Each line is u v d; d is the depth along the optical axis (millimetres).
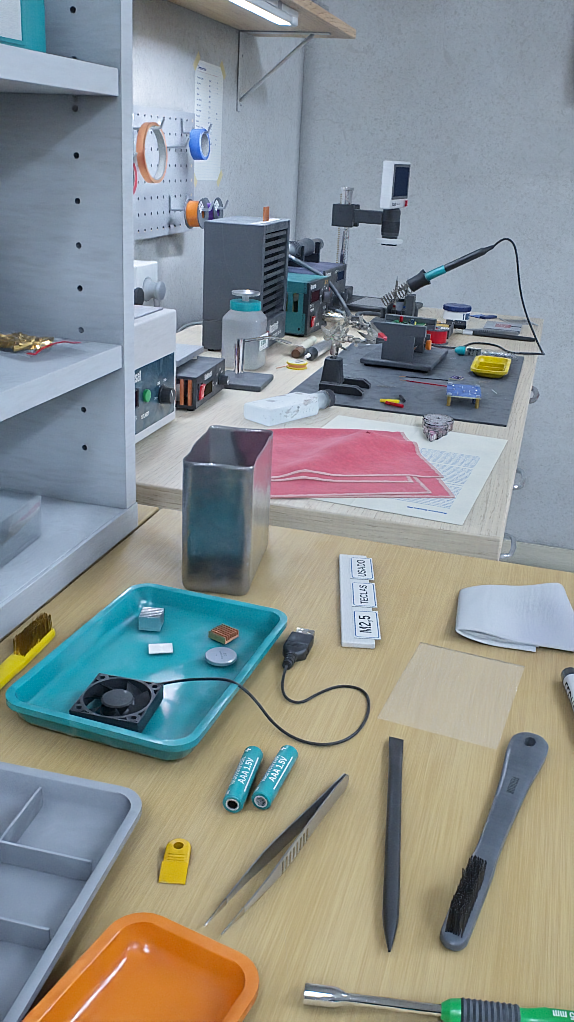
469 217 2321
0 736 499
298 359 1449
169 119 1549
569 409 2413
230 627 609
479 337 1716
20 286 719
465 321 1830
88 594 662
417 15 2197
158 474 911
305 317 1607
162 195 1568
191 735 480
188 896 399
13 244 709
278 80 2135
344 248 1943
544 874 423
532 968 372
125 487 755
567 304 2326
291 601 668
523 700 560
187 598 631
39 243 702
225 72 1815
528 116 2205
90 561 707
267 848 417
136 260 1546
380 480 915
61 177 679
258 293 1336
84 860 397
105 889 401
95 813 440
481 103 2224
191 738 477
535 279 2327
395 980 363
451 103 2242
